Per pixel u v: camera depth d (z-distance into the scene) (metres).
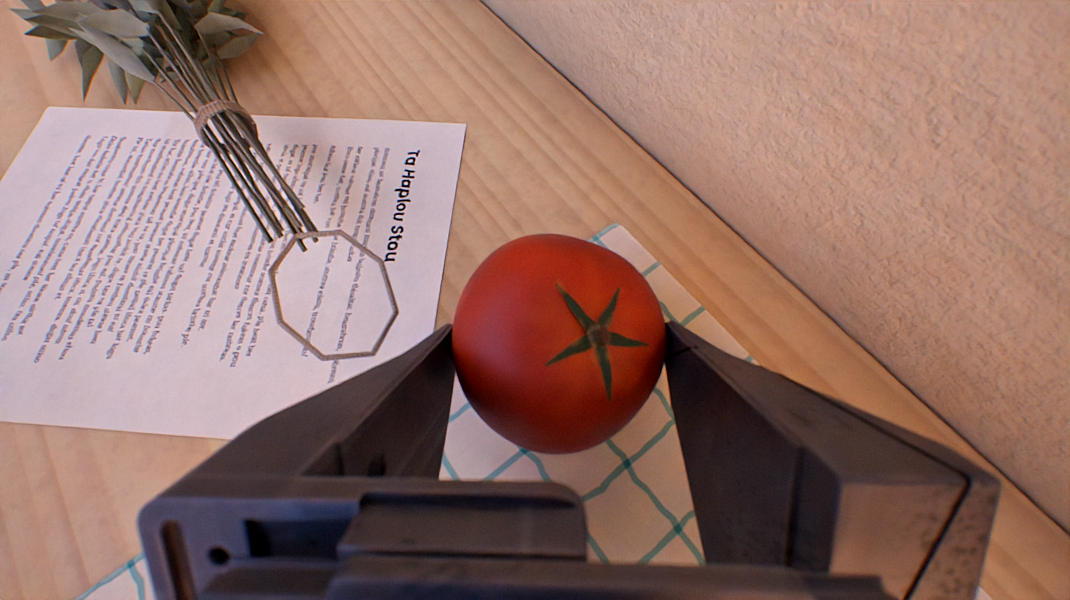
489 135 0.210
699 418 0.107
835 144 0.133
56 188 0.203
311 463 0.067
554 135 0.209
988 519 0.059
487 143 0.208
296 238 0.160
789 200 0.158
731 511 0.091
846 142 0.130
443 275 0.182
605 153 0.205
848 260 0.153
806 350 0.167
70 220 0.196
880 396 0.160
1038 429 0.133
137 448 0.159
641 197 0.195
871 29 0.109
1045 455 0.135
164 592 0.063
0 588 0.143
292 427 0.078
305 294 0.180
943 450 0.065
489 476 0.152
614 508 0.147
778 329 0.170
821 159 0.139
